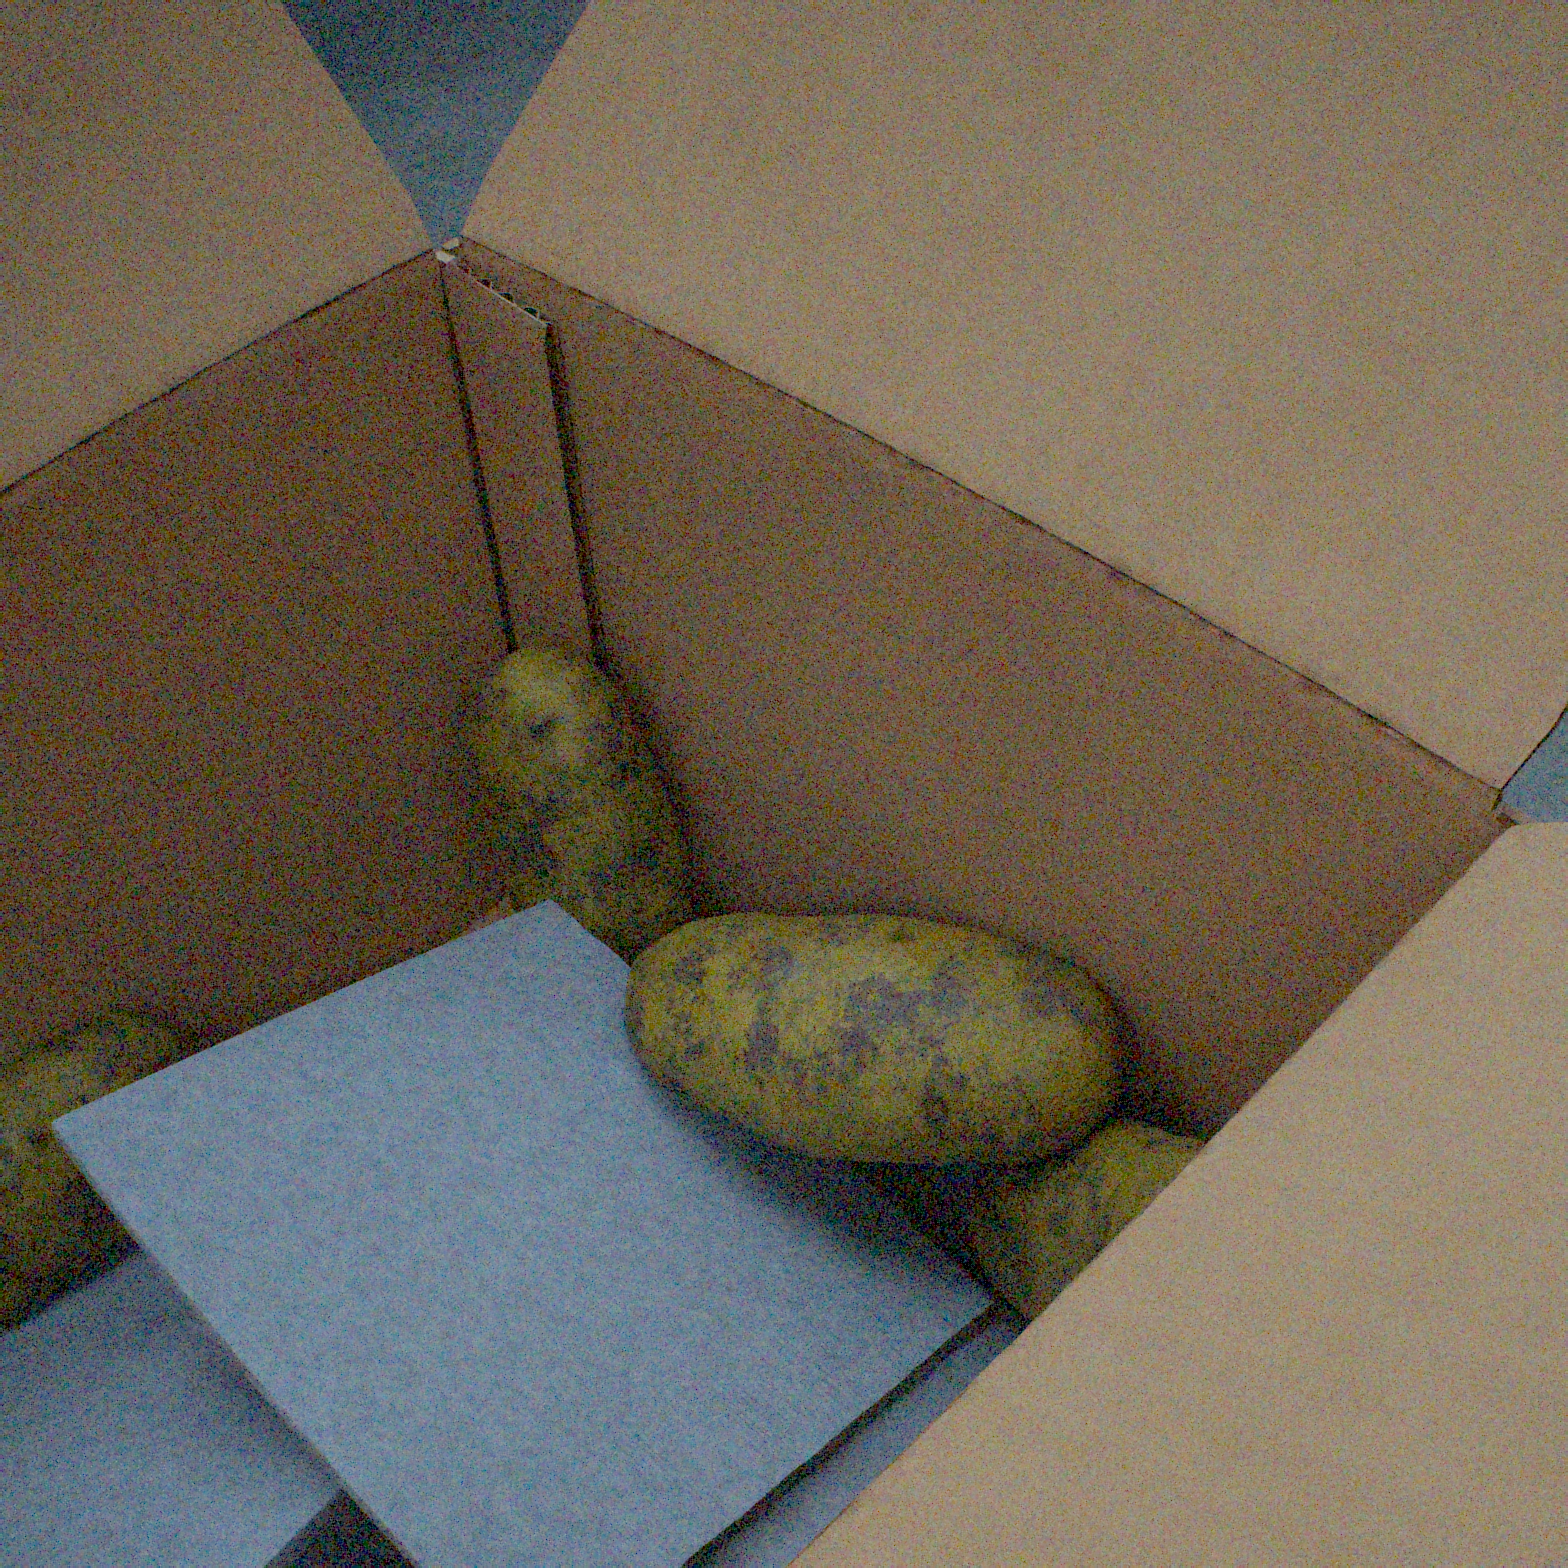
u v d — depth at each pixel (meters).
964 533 0.267
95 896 0.338
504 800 0.364
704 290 0.285
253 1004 0.393
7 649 0.288
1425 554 0.230
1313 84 0.237
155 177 0.285
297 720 0.357
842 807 0.344
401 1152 0.310
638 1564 0.272
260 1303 0.274
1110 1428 0.161
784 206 0.278
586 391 0.315
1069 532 0.254
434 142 0.733
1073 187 0.254
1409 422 0.231
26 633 0.290
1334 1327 0.160
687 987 0.328
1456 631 0.228
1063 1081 0.302
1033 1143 0.307
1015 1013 0.304
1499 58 0.225
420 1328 0.285
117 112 0.281
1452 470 0.228
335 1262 0.287
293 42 0.300
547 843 0.366
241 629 0.331
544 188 0.303
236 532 0.317
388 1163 0.307
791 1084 0.315
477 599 0.379
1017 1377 0.173
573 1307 0.303
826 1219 0.344
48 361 0.274
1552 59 0.221
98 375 0.279
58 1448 0.294
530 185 0.304
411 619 0.367
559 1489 0.275
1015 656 0.278
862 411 0.270
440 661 0.381
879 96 0.271
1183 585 0.246
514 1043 0.342
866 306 0.270
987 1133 0.307
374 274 0.308
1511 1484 0.136
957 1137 0.308
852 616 0.302
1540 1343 0.147
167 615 0.315
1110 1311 0.175
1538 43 0.222
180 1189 0.282
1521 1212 0.162
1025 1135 0.306
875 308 0.269
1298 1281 0.168
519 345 0.313
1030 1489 0.159
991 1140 0.308
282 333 0.299
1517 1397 0.144
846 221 0.272
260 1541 0.263
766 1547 0.292
